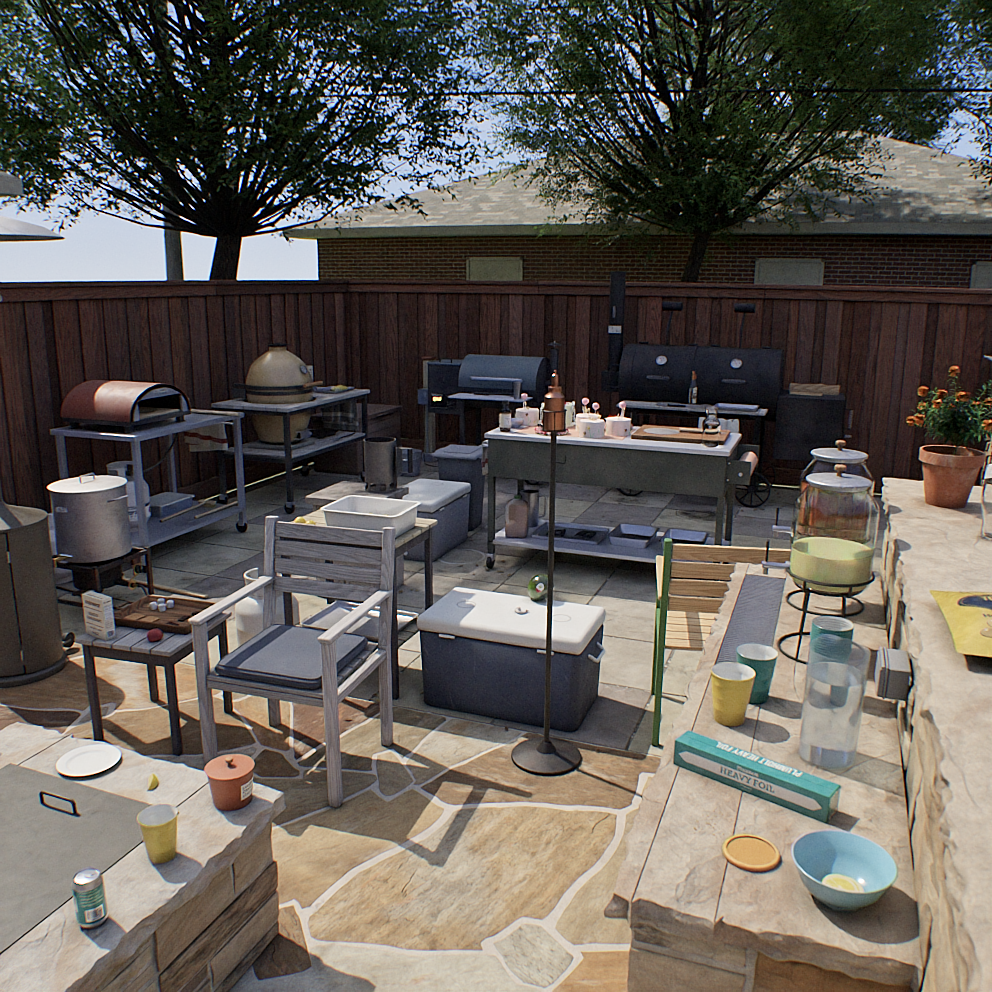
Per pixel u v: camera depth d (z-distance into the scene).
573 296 8.633
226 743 3.585
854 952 1.262
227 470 7.852
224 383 7.722
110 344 6.425
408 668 4.309
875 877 1.382
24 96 10.717
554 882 2.768
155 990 2.032
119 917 1.931
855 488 2.141
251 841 2.294
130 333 6.600
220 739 3.615
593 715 3.855
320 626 4.158
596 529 5.987
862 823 1.572
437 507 5.871
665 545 3.321
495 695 3.788
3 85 10.953
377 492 5.204
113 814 2.309
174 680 3.416
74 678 4.141
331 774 3.125
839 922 1.322
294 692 3.100
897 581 2.387
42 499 5.998
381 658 3.440
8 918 1.908
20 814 2.295
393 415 9.084
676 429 5.613
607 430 5.562
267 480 8.368
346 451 8.497
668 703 3.967
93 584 4.887
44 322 5.870
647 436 5.388
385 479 5.195
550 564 3.310
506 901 2.680
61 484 4.814
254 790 2.442
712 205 12.989
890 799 1.646
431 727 3.740
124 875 2.072
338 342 9.406
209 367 7.514
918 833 1.437
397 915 2.614
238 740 3.611
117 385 5.682
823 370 7.941
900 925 1.313
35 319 5.778
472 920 2.597
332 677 3.032
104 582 4.913
